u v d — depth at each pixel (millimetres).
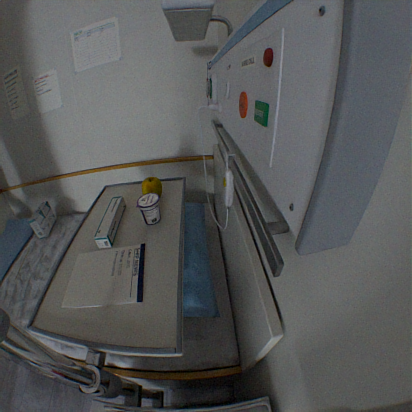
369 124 69
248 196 298
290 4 85
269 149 166
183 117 886
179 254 397
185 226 765
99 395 200
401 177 73
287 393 215
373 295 95
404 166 70
